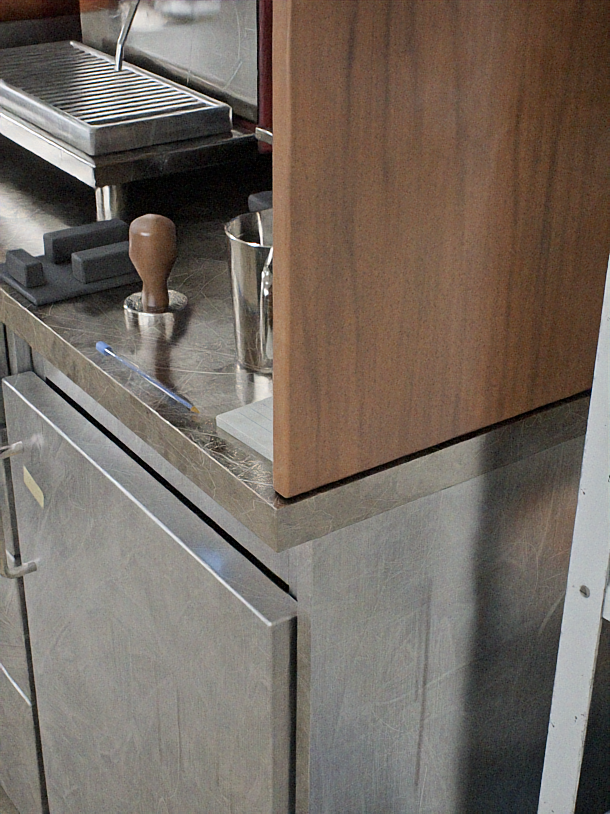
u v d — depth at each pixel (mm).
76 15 1760
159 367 1038
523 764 1163
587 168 905
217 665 1024
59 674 1363
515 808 1185
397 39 764
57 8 1733
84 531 1189
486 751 1119
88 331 1096
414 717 1038
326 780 1003
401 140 797
